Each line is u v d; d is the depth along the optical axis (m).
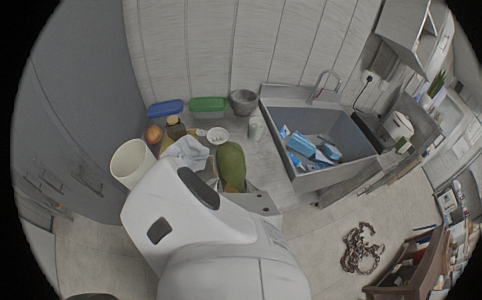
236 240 0.057
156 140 0.458
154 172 0.064
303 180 0.503
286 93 0.729
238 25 0.420
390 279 0.572
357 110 0.955
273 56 0.562
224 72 0.580
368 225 1.103
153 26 0.318
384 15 0.307
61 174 0.180
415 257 0.604
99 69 0.213
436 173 1.551
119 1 0.156
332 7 0.364
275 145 0.563
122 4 0.180
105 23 0.156
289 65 0.613
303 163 0.791
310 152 0.785
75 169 0.197
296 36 0.491
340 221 1.167
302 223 1.138
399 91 0.890
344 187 0.887
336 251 0.970
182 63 0.489
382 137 0.663
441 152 1.411
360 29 0.444
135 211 0.060
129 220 0.060
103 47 0.197
